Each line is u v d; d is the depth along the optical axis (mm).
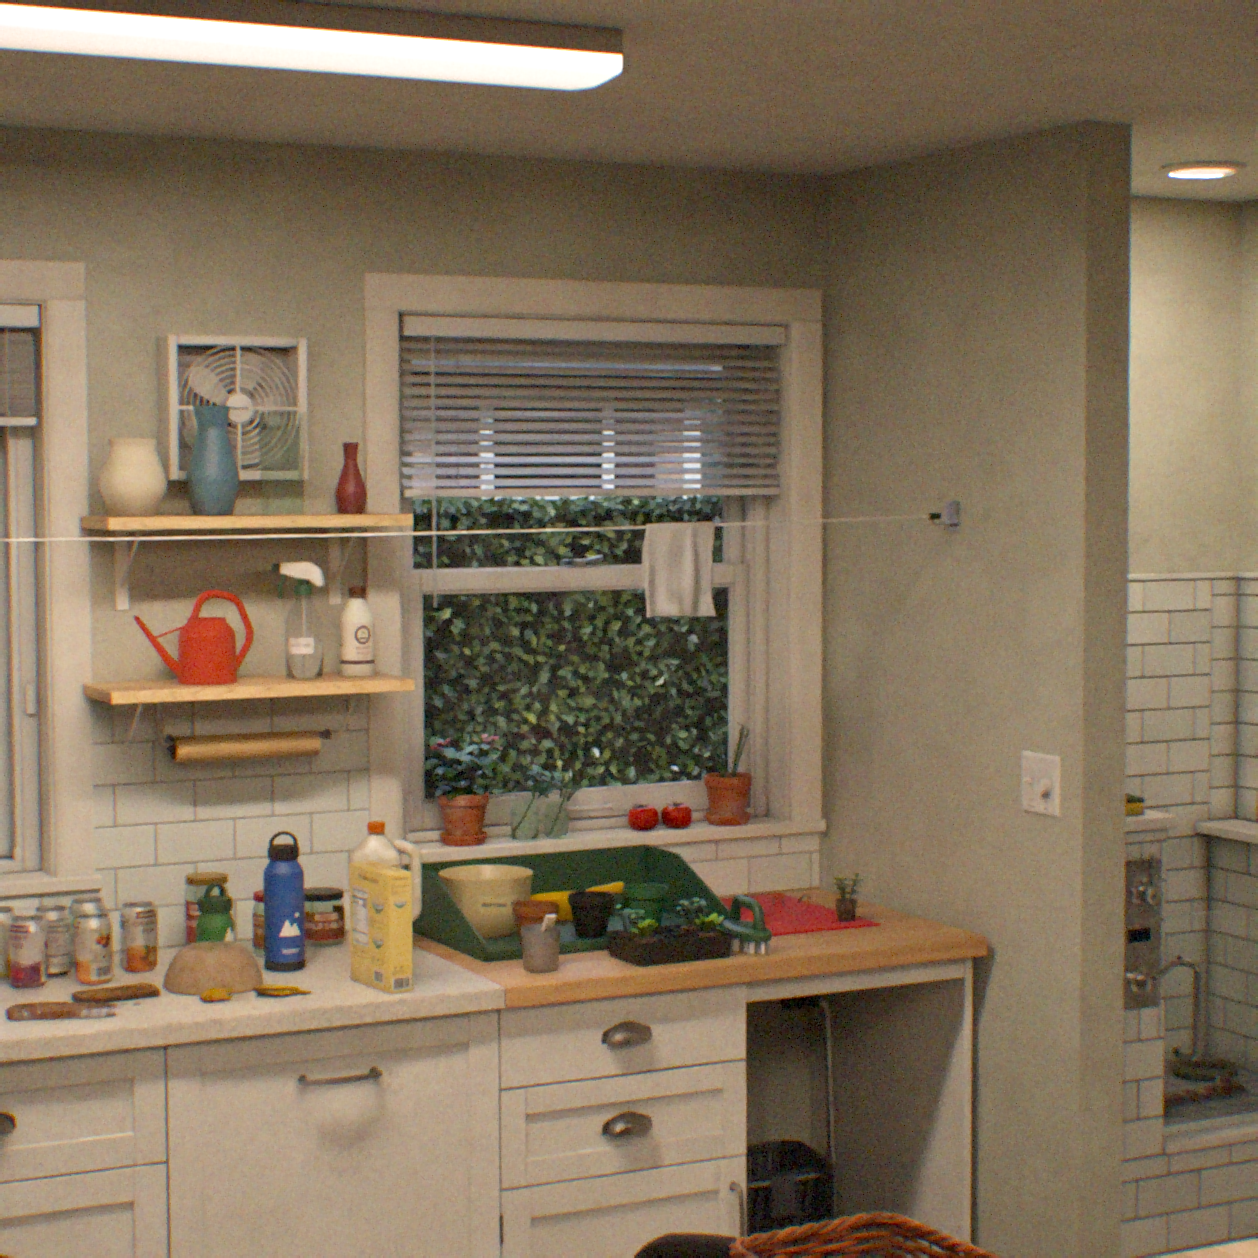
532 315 4881
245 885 4662
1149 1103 4619
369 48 3290
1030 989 4606
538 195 4873
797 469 5160
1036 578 4551
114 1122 3966
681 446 5079
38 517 4510
